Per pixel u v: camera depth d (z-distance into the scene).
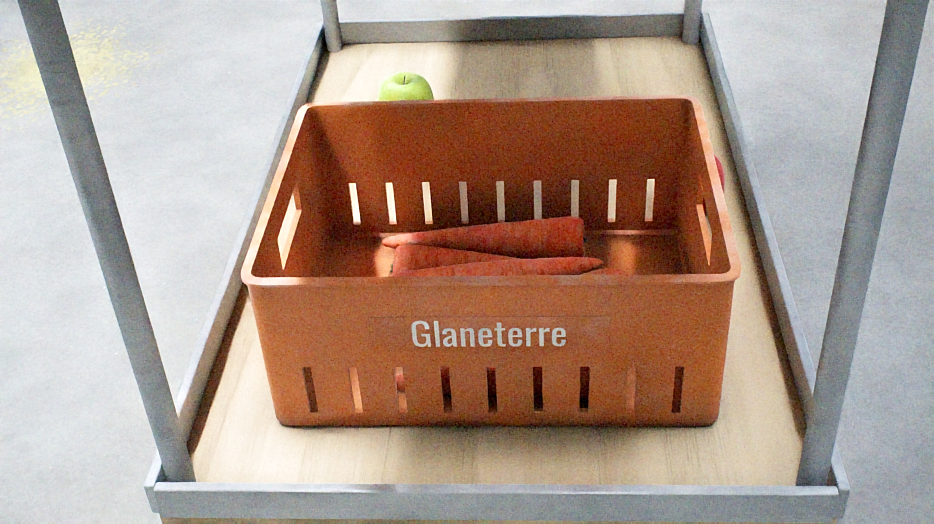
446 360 0.937
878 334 1.389
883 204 0.716
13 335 1.477
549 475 0.936
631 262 1.161
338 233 1.227
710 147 1.027
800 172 1.699
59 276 1.580
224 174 1.782
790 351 1.026
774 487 0.868
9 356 1.442
